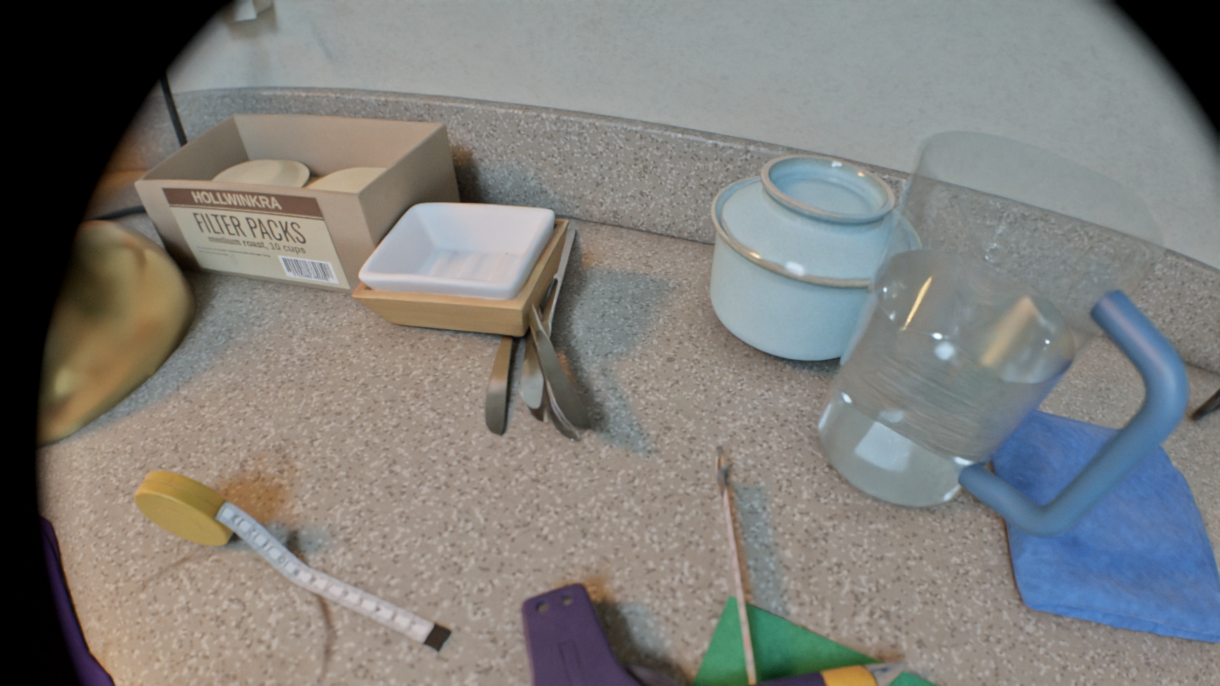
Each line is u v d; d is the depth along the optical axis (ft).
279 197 1.118
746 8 1.147
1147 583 0.905
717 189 1.436
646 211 1.530
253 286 1.313
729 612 0.881
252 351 1.168
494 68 1.363
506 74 1.371
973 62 1.116
